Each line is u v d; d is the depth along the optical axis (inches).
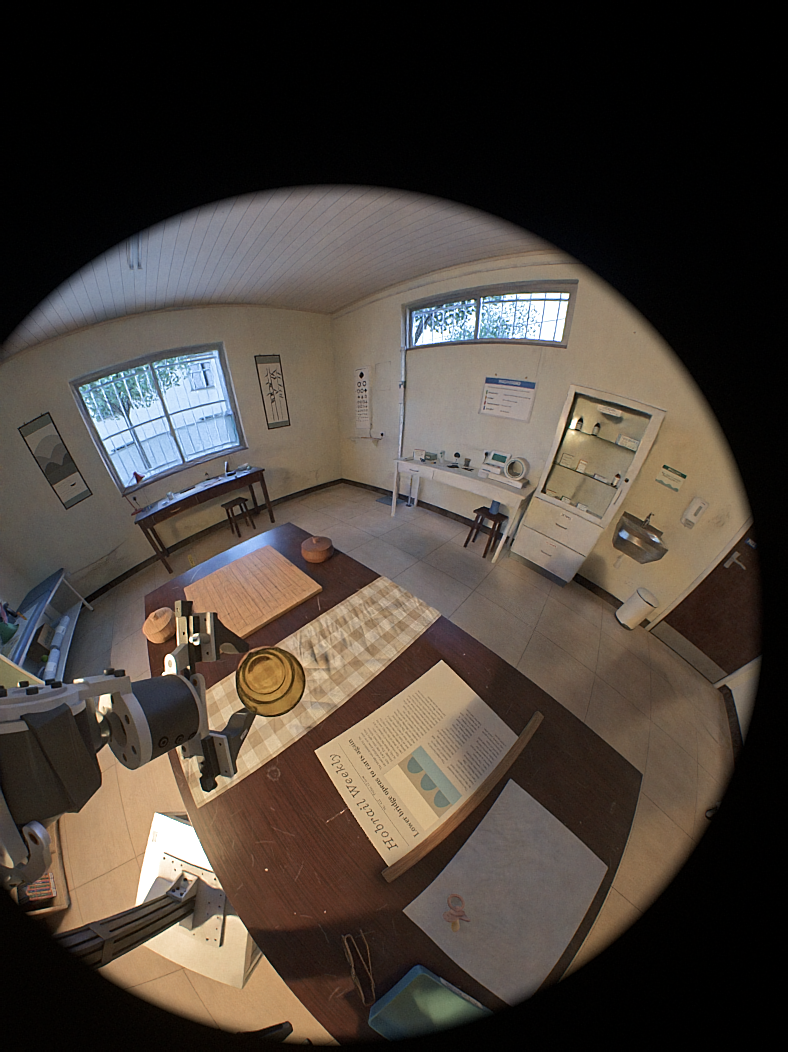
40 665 48.35
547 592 64.43
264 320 60.19
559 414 42.57
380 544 89.62
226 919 11.82
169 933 9.45
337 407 113.82
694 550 24.98
